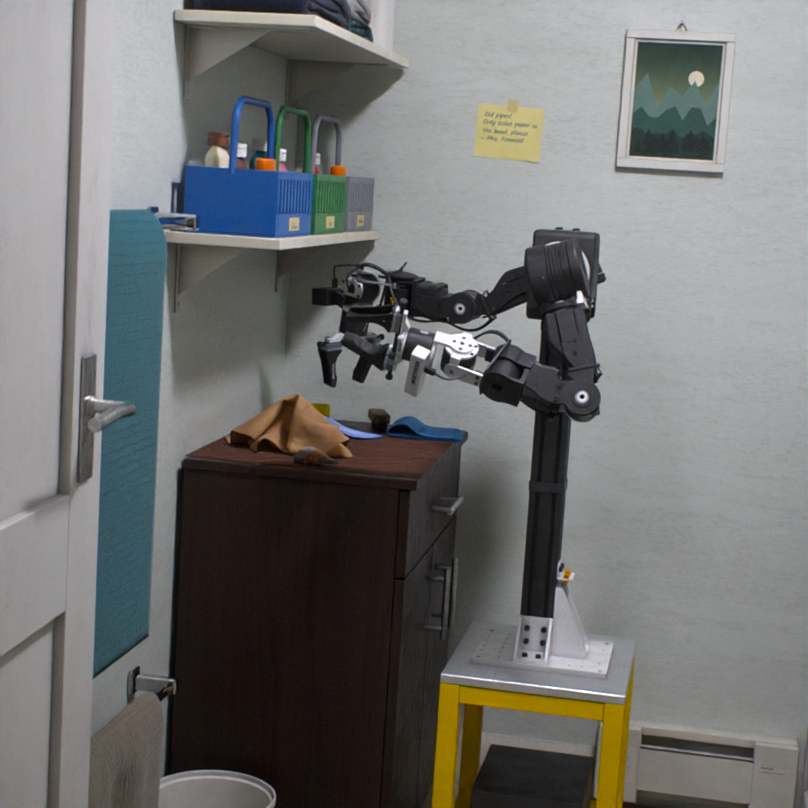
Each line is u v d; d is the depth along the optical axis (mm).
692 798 3427
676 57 3246
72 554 1883
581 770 2943
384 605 2769
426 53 3351
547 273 2598
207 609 2833
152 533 2395
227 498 2800
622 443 3376
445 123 3362
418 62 3357
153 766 2525
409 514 2749
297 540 2785
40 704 1858
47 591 1811
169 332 2710
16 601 1720
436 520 3063
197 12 2578
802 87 3215
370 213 3354
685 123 3259
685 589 3389
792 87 3219
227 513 2803
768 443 3317
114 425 2191
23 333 1713
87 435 1886
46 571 1803
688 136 3262
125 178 2442
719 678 3399
